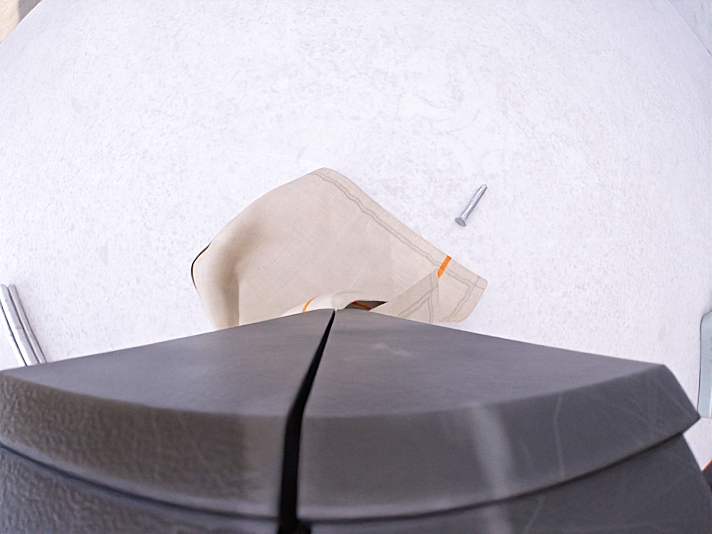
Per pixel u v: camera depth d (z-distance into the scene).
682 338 0.230
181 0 0.235
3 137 0.221
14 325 0.191
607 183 0.236
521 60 0.240
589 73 0.244
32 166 0.220
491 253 0.228
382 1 0.240
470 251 0.227
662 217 0.237
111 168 0.223
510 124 0.235
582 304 0.228
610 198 0.235
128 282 0.218
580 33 0.248
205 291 0.190
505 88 0.237
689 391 0.227
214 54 0.231
